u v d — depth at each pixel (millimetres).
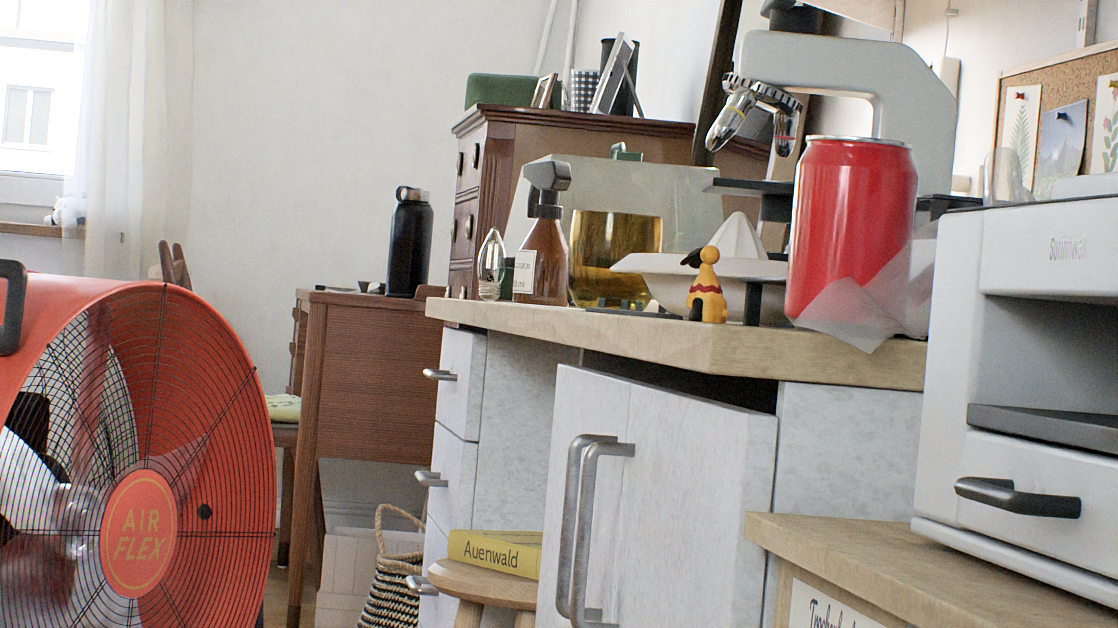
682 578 1569
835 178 1494
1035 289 1097
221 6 6985
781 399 1422
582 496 1792
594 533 1954
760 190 2228
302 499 5485
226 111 6991
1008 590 1063
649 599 1681
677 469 1620
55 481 3288
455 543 2946
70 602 3333
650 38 5754
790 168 3853
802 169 1513
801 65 2255
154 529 3281
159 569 3297
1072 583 1014
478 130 4875
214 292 6994
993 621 940
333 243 7031
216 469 3576
